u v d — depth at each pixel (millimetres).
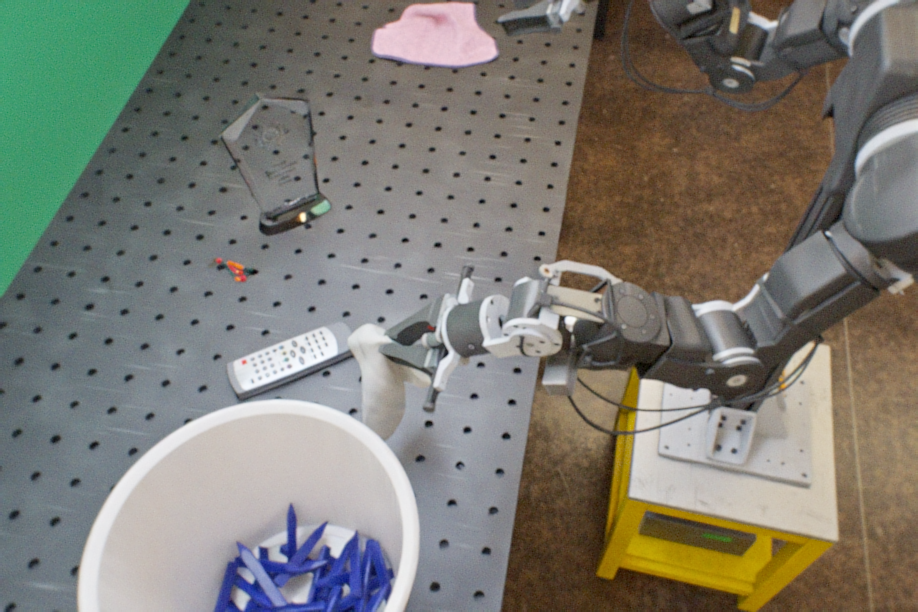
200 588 869
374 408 901
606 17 2616
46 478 998
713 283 2110
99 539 687
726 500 1283
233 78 1420
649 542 1571
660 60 2623
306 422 763
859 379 1943
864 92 758
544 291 709
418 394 1056
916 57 720
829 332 2020
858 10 854
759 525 1267
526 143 1324
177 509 786
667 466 1316
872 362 1970
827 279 720
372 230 1220
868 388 1929
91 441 1025
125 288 1161
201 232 1220
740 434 1329
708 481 1301
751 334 1144
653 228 2220
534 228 1219
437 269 1176
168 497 766
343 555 911
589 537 1728
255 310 1137
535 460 1828
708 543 1533
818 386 1399
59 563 939
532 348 732
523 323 709
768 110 2481
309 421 760
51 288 1162
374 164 1300
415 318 841
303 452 814
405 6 1534
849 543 1720
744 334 807
